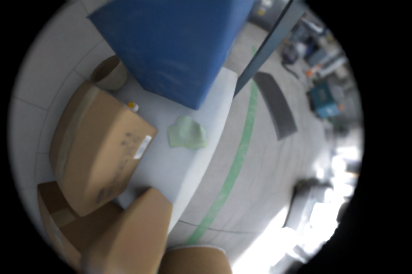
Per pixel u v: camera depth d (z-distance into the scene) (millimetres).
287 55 697
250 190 439
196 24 52
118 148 131
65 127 99
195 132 254
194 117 282
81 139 95
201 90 167
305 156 470
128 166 193
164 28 65
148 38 84
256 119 539
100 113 104
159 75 175
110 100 108
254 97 578
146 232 86
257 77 622
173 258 250
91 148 94
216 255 256
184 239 366
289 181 432
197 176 245
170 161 254
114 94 304
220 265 178
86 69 206
